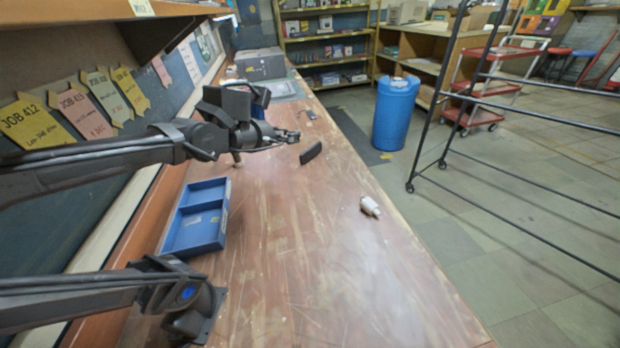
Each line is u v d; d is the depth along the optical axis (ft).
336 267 1.554
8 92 1.071
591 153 6.196
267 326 1.294
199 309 1.251
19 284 0.548
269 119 3.727
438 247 4.224
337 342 1.210
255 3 9.672
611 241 4.075
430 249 4.202
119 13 0.700
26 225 1.029
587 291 3.445
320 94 11.935
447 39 8.988
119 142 0.701
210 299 1.320
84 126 1.439
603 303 3.303
